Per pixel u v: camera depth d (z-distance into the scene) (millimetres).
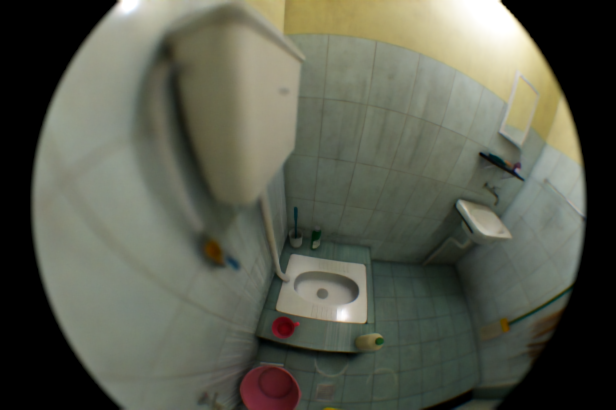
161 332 149
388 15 289
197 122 176
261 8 230
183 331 205
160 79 92
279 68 233
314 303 836
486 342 443
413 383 471
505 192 591
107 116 67
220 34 95
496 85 283
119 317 82
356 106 588
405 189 804
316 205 1003
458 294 935
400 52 385
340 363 666
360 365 645
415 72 422
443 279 1087
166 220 194
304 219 1107
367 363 650
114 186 99
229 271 417
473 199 715
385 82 490
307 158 801
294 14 350
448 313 823
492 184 603
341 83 534
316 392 513
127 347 73
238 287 479
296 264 1045
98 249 76
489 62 233
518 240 501
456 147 568
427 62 374
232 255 432
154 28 61
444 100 453
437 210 843
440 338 680
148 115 124
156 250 173
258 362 644
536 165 352
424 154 648
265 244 737
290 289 899
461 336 631
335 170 819
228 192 264
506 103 301
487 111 386
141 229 146
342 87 545
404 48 368
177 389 120
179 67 107
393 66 435
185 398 124
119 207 109
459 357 502
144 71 88
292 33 413
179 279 221
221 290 372
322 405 443
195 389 169
